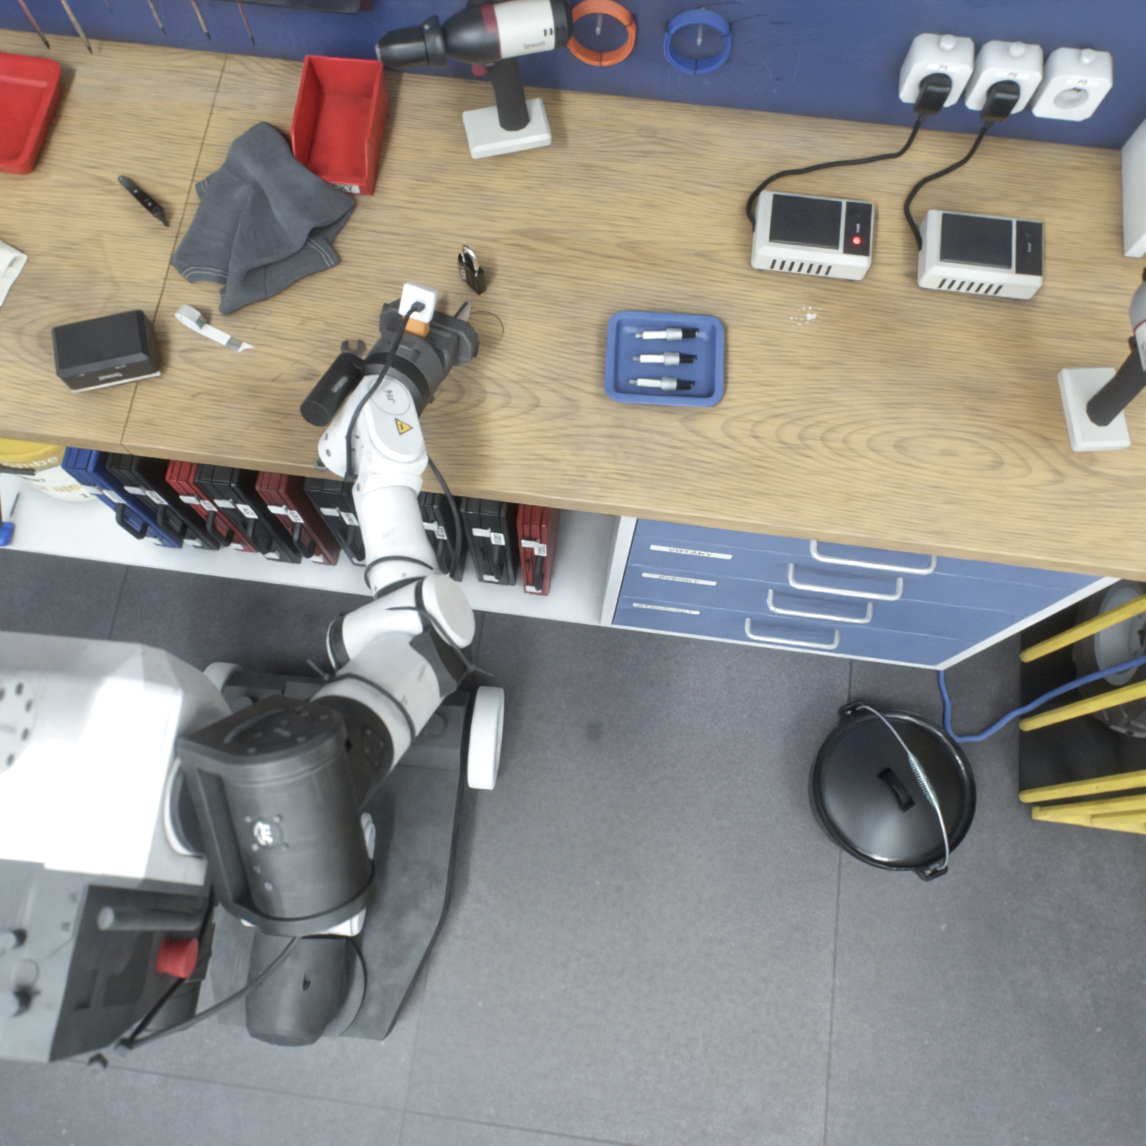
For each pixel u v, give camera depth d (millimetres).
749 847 2072
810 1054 1964
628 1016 1984
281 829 730
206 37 1464
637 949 2018
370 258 1395
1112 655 2052
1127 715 1911
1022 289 1340
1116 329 1359
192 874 809
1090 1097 1940
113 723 753
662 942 2022
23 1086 1955
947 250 1330
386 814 1928
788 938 2023
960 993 1993
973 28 1274
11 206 1421
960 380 1339
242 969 1853
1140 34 1250
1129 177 1402
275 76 1480
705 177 1428
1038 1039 1969
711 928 2028
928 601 1621
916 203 1415
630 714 2148
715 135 1448
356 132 1445
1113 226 1403
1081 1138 1921
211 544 2061
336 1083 1953
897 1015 1982
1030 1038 1970
